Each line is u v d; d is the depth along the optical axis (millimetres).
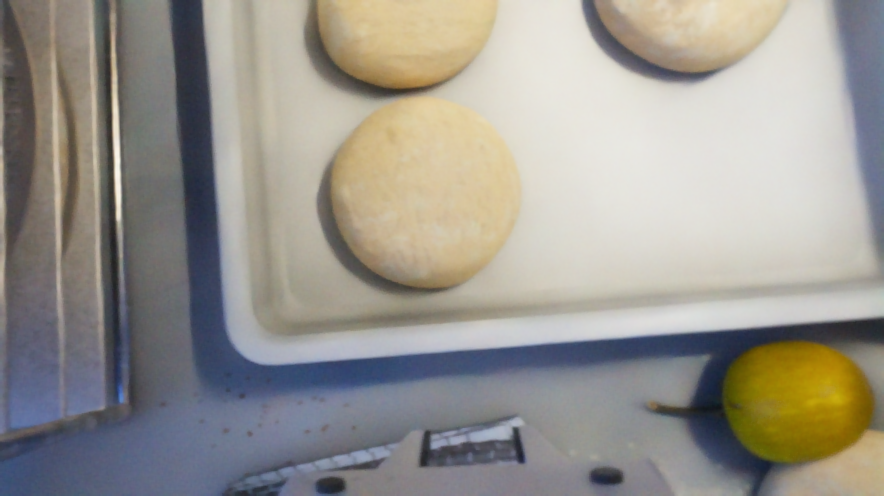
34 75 441
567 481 170
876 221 520
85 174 513
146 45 559
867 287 462
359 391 525
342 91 548
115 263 531
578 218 532
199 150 548
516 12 550
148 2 562
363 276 532
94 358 498
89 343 499
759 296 463
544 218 532
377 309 527
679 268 525
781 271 522
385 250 493
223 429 525
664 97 540
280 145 545
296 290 532
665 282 523
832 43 539
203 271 538
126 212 539
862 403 447
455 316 492
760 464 510
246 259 465
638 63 543
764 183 530
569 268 528
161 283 538
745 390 470
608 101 541
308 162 543
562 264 528
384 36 505
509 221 501
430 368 525
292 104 548
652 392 518
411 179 487
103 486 523
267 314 497
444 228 485
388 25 503
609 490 163
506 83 545
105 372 500
